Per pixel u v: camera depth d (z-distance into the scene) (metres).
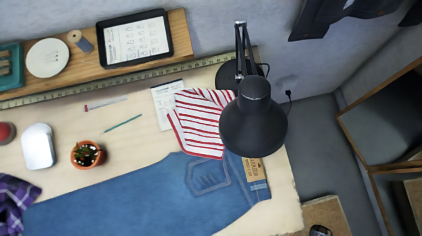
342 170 1.627
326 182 1.614
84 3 0.577
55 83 0.619
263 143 0.452
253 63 0.490
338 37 0.995
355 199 1.582
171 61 0.631
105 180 0.824
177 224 0.773
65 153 0.854
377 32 1.024
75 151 0.746
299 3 0.740
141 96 0.890
